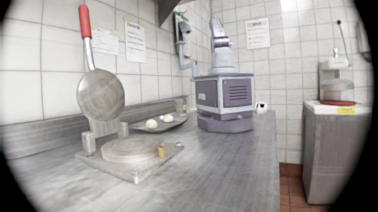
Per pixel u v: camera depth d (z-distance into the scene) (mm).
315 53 1444
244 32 1758
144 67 902
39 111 466
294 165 1550
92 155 387
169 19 1137
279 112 1622
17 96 413
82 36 495
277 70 1618
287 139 1589
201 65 1621
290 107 1571
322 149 1080
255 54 1715
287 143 1589
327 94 1317
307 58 1481
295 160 1552
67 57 550
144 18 911
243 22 1758
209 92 630
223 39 705
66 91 545
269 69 1655
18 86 416
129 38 808
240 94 604
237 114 607
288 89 1575
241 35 1775
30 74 447
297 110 1540
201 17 1662
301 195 1260
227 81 582
